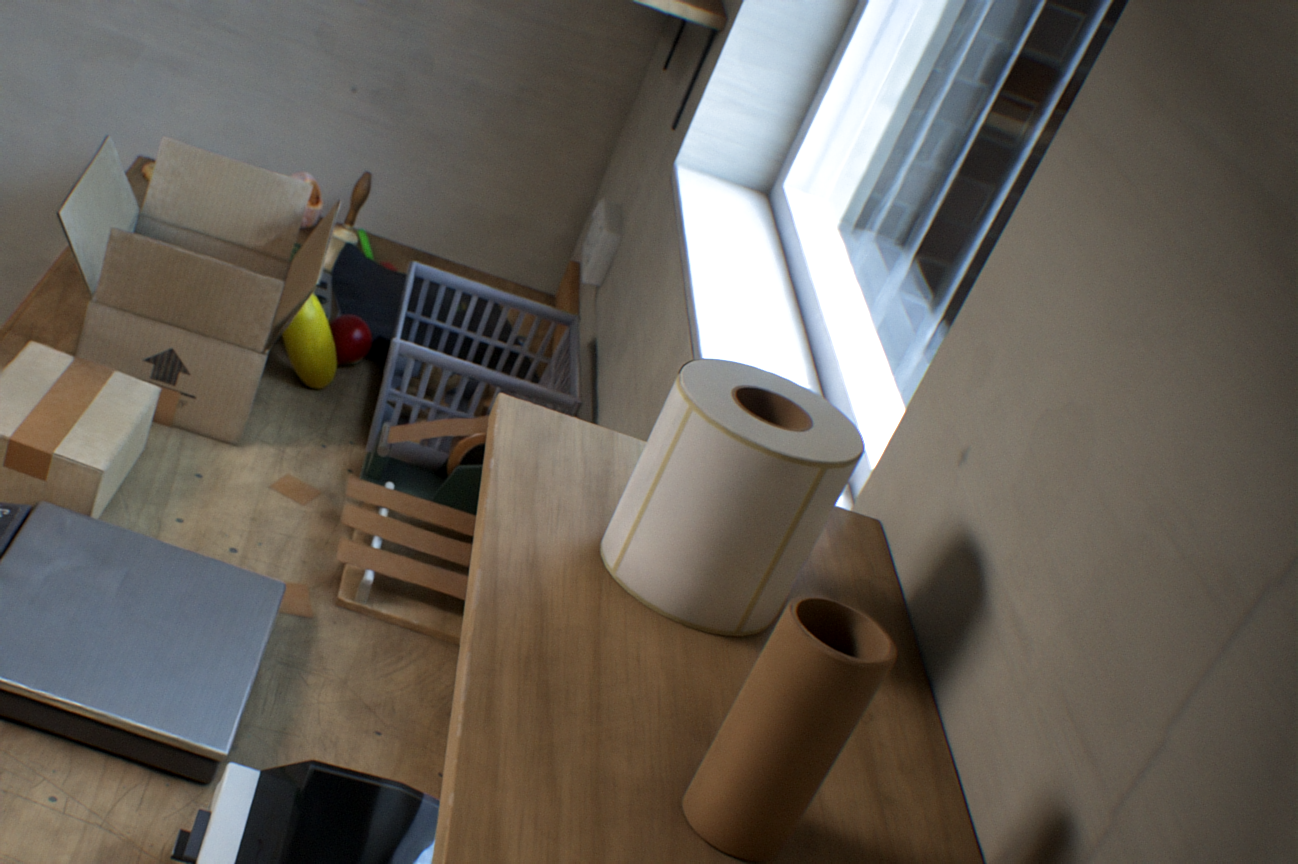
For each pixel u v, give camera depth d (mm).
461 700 708
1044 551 769
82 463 1745
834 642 665
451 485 2023
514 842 639
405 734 1674
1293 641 566
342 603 1825
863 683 628
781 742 644
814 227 2000
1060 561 751
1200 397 678
